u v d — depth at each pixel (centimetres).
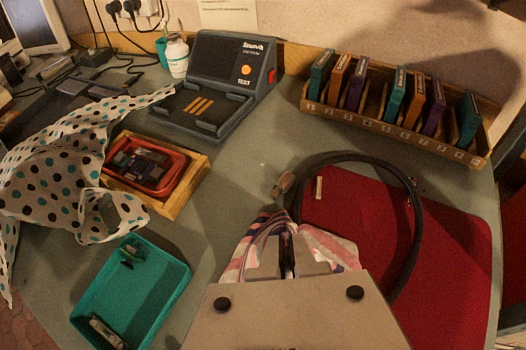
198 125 38.2
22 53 74.8
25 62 78.0
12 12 52.4
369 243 27.0
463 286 22.2
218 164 35.8
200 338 6.4
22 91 60.0
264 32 48.5
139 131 41.8
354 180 32.7
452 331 19.3
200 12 50.2
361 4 35.6
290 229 16.7
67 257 27.1
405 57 38.9
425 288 22.9
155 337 21.6
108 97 45.2
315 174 33.6
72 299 23.6
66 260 26.8
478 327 18.8
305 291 8.2
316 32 43.6
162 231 29.5
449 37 31.9
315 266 10.4
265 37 39.6
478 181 31.2
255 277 10.2
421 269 24.3
